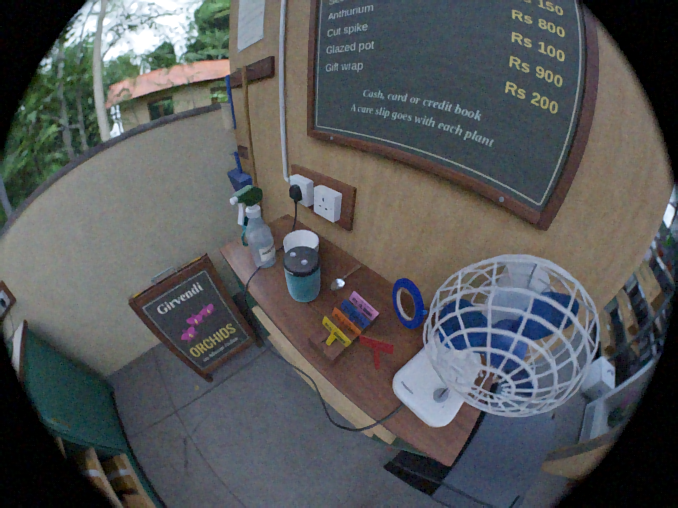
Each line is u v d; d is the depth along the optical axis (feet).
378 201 1.574
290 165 2.195
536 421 0.992
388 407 1.005
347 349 1.282
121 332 2.417
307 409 2.883
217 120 2.544
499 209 0.923
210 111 2.371
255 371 3.355
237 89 2.248
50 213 0.813
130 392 2.121
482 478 0.700
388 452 2.217
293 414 2.782
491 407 0.464
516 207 0.790
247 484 1.519
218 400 2.734
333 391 2.034
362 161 1.494
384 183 1.452
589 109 0.246
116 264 2.113
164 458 1.338
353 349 1.340
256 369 3.391
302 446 2.310
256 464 1.896
